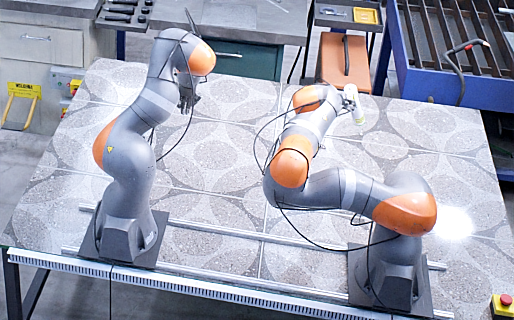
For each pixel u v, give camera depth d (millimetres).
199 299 3542
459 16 4359
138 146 2648
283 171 2459
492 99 3865
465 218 3061
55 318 3420
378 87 4944
